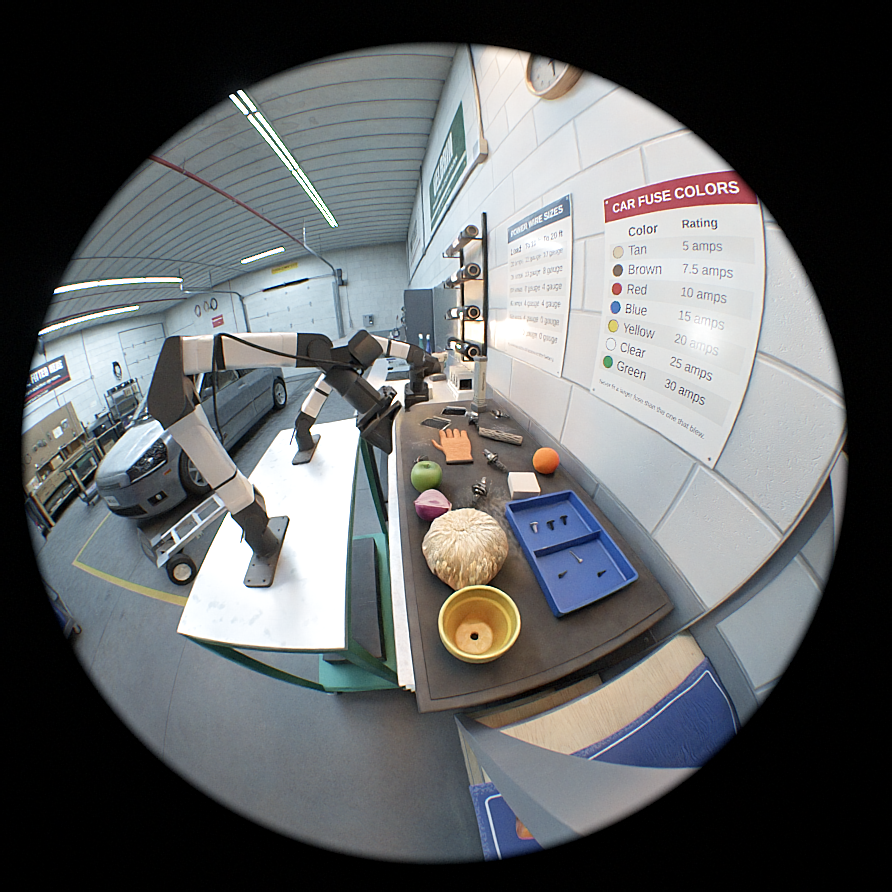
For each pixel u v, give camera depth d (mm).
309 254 4976
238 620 296
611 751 116
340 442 851
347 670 740
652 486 377
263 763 347
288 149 977
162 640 682
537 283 642
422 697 233
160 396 197
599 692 205
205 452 285
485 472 669
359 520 1796
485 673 257
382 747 557
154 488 1333
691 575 262
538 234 544
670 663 196
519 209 584
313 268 5291
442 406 1101
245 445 2966
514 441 779
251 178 1221
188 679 565
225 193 1146
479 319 1244
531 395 852
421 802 324
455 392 1428
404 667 302
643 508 401
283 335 303
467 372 1410
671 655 207
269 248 3704
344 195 2376
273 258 4444
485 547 344
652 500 377
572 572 382
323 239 4154
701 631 201
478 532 359
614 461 487
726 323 165
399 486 638
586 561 396
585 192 310
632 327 359
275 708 626
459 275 1080
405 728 646
